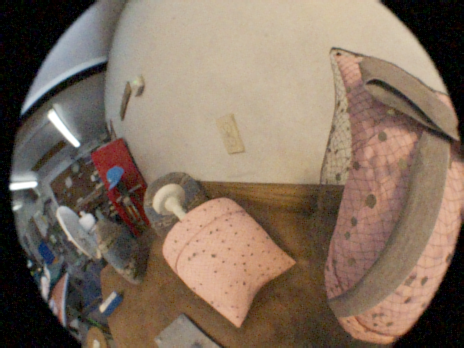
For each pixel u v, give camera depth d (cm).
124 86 65.3
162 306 18.6
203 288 14.2
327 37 12.0
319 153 26.3
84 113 133.0
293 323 11.9
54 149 108.8
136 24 26.9
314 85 19.6
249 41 20.2
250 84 26.7
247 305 14.6
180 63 32.5
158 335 11.3
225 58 25.4
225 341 11.4
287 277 19.8
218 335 12.6
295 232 28.4
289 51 17.9
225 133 37.6
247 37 19.7
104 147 98.9
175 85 39.0
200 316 16.4
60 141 116.6
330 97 19.1
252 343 10.5
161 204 26.2
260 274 16.7
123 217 116.0
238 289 14.4
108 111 144.1
